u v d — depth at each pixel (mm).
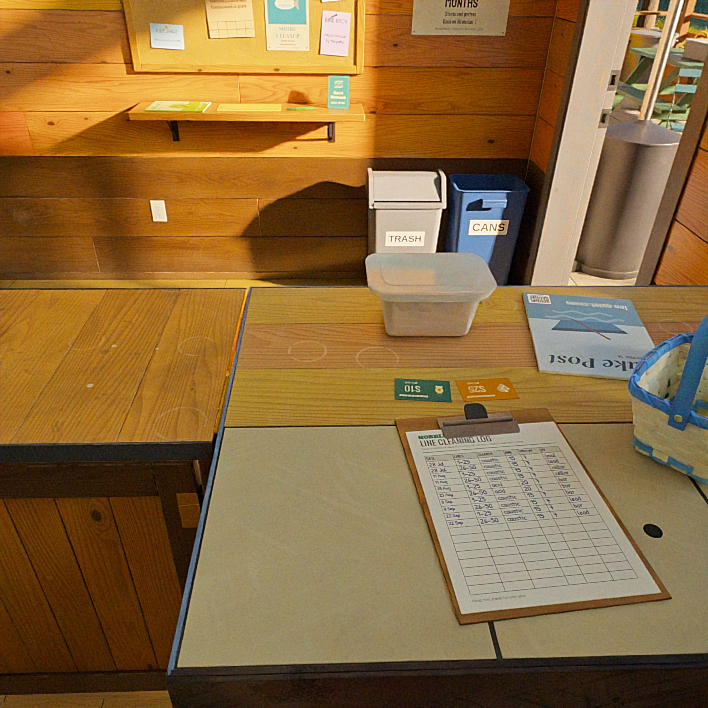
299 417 867
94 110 2992
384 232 3067
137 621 1288
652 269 1997
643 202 3359
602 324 1087
